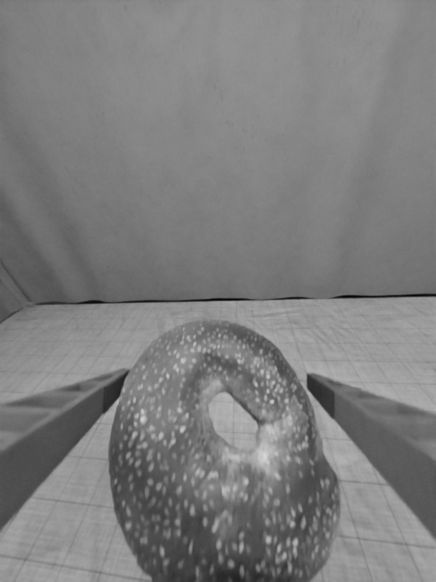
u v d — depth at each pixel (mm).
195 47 383
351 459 301
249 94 407
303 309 609
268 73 386
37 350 566
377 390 384
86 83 423
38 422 53
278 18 349
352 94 391
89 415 72
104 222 587
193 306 677
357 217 513
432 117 402
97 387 78
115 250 635
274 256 588
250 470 75
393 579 214
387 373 411
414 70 370
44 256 664
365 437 63
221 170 491
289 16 346
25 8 374
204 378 90
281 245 569
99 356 525
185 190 520
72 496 295
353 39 356
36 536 265
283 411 87
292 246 574
